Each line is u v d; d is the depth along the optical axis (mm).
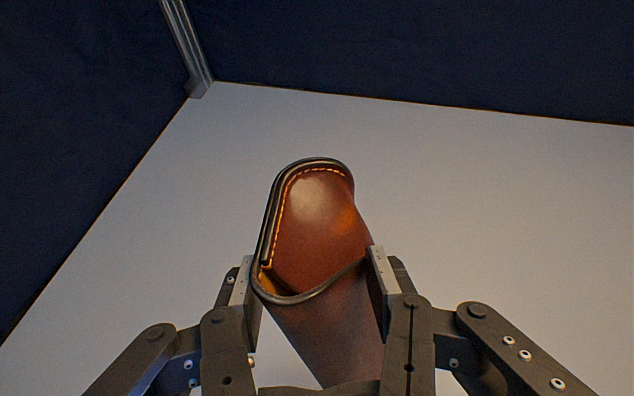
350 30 525
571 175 472
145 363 95
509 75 508
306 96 625
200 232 474
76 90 442
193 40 603
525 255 411
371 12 496
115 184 537
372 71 572
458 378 109
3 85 367
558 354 347
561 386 78
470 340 99
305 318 132
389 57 544
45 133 419
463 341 102
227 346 99
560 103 522
